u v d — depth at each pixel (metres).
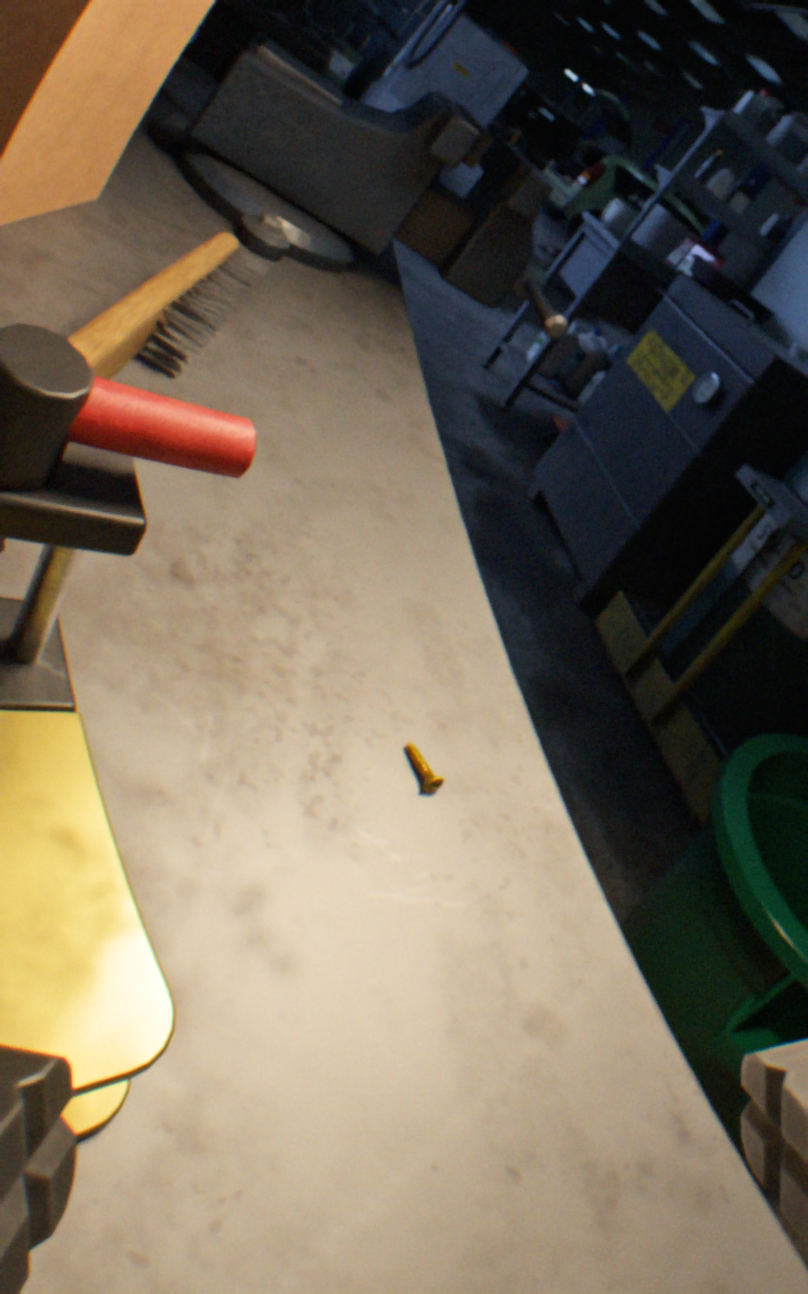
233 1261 0.054
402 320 0.580
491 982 0.150
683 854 0.915
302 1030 0.105
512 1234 0.085
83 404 0.097
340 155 0.535
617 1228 0.097
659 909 0.839
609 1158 0.115
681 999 0.712
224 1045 0.090
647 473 2.211
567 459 2.510
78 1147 0.055
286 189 0.522
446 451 2.441
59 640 0.116
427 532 0.346
